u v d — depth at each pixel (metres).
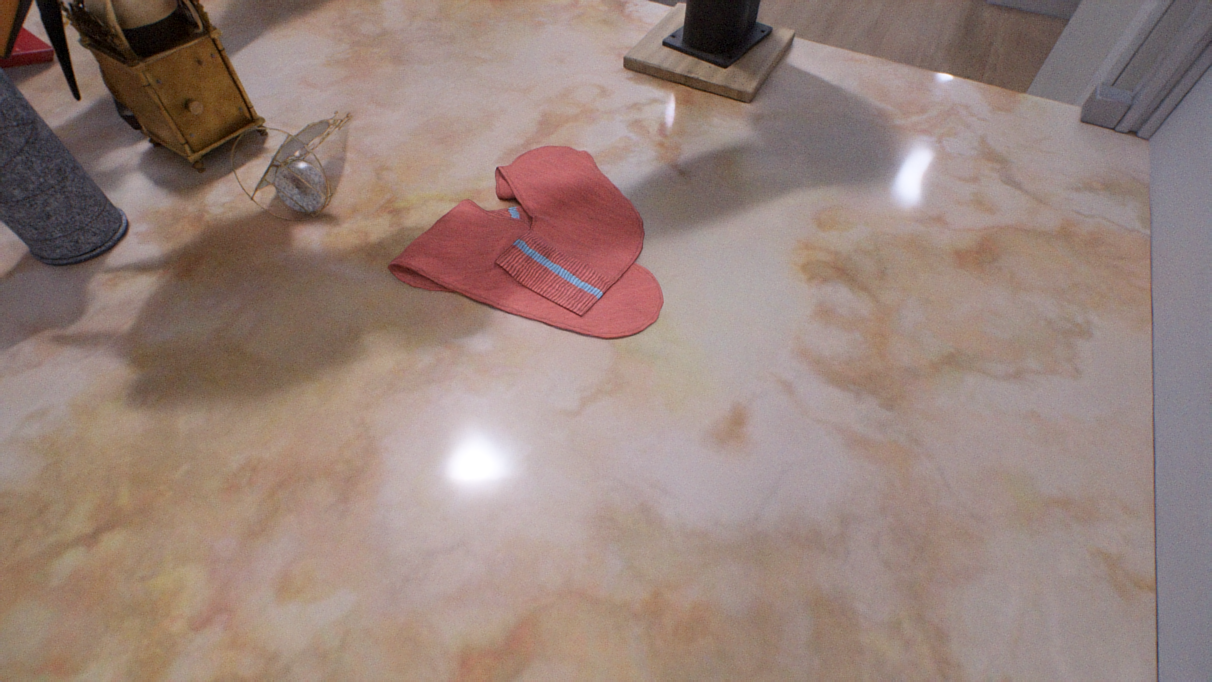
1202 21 0.493
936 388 0.399
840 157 0.549
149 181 0.522
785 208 0.506
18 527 0.339
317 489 0.354
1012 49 2.299
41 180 0.417
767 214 0.501
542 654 0.302
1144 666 0.300
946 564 0.330
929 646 0.305
